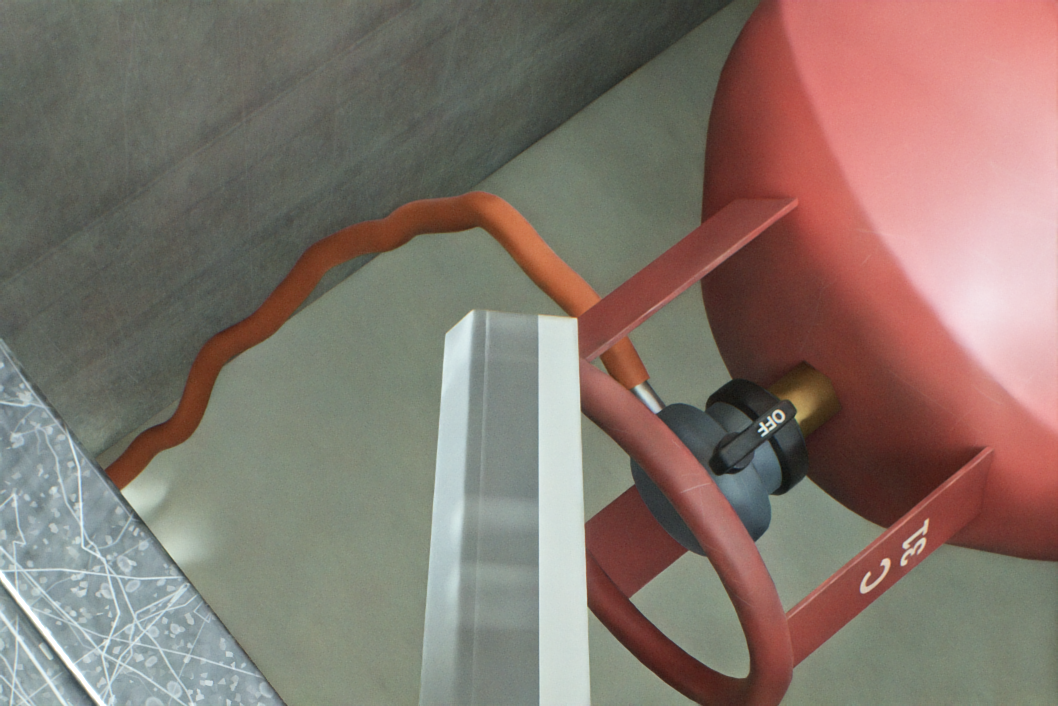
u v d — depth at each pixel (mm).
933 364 567
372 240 704
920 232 544
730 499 594
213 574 903
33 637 277
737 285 647
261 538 909
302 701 902
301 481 917
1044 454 576
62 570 279
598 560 706
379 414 929
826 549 961
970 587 972
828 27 568
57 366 732
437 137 824
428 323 940
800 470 618
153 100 569
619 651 934
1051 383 551
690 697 665
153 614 280
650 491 620
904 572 604
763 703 594
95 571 280
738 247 573
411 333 938
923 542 595
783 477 619
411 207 679
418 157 831
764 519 608
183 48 551
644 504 712
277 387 921
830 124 565
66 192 585
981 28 520
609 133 972
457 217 653
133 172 609
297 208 771
